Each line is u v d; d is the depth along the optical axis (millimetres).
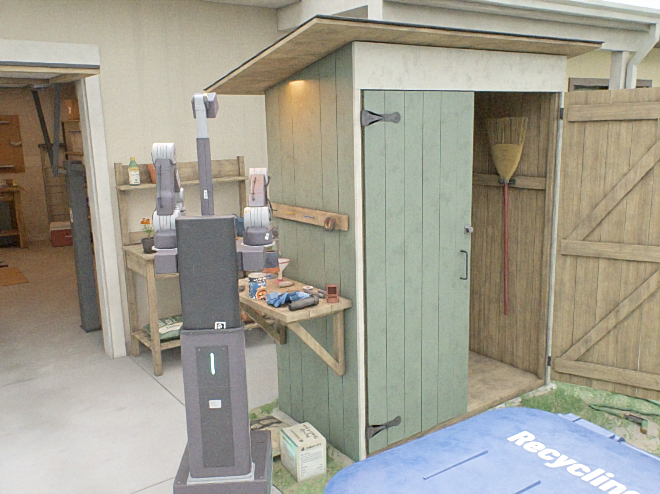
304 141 3051
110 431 3479
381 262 2912
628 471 1179
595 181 3509
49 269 7599
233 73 2928
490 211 4100
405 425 3181
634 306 3506
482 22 4422
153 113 4483
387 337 3009
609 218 3506
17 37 3907
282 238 3358
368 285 2884
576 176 3558
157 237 2522
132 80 4360
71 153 8527
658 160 3325
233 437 2497
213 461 2511
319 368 3230
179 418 3607
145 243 4097
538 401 3600
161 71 4472
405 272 3017
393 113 2814
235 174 4876
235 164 4863
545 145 3691
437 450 1268
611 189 3472
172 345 4260
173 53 4505
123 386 4080
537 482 1141
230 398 2460
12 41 3870
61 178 9732
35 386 4125
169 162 2511
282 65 2865
